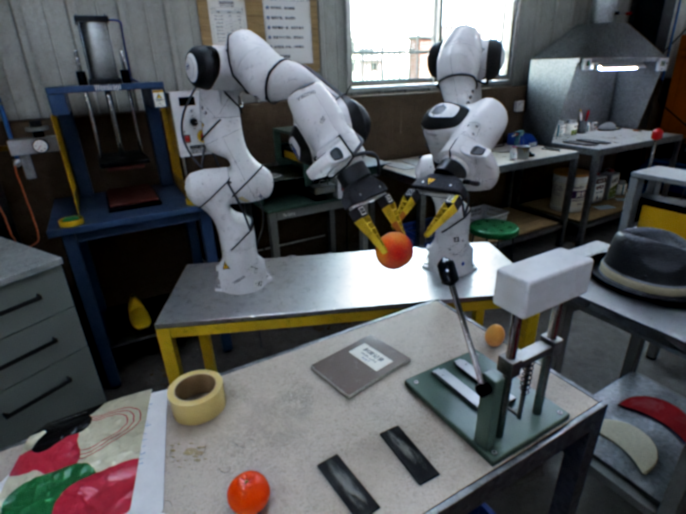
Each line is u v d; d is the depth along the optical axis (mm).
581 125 3796
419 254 1593
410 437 758
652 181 1304
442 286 1356
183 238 2531
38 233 1965
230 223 1265
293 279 1435
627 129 3998
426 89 3199
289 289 1370
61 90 1657
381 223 3237
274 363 964
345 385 876
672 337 855
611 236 3617
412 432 768
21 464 722
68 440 767
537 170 3943
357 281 1406
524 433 739
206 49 1025
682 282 976
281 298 1317
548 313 2533
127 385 2055
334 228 2921
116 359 2249
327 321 1265
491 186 1293
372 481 679
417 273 1447
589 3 3739
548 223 3377
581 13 3744
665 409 1516
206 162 2450
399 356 959
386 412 816
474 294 1302
